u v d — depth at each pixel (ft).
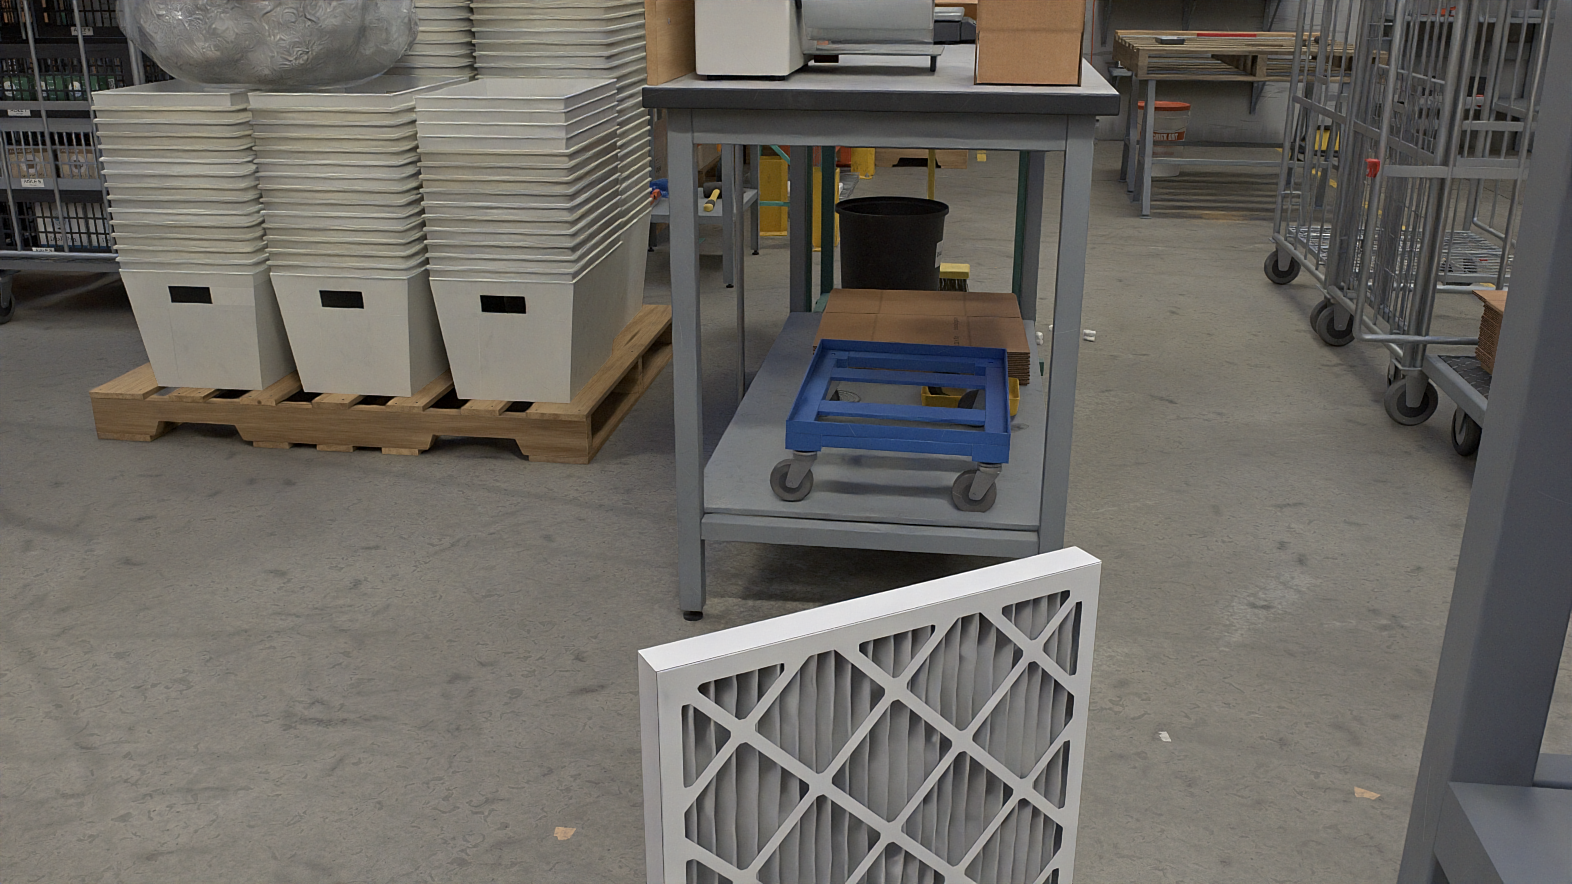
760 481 7.936
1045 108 6.380
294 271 10.020
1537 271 1.412
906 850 4.609
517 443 10.088
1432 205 10.232
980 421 7.652
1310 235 15.475
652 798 4.077
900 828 4.504
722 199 15.116
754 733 4.095
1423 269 10.396
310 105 9.573
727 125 6.727
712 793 4.098
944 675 4.456
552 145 9.436
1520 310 1.452
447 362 10.985
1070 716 4.779
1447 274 13.058
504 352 10.058
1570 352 1.412
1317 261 13.611
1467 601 1.564
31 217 13.629
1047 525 7.179
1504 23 14.470
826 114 6.640
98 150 13.071
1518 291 1.459
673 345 7.146
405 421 10.160
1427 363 10.473
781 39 6.799
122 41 14.038
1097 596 4.608
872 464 8.202
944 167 24.254
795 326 11.271
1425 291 10.475
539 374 10.100
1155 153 23.221
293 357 10.937
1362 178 12.186
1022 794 4.733
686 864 4.176
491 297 11.081
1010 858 4.821
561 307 9.840
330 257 9.931
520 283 9.799
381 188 9.685
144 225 10.046
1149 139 19.592
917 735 4.442
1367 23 12.189
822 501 7.644
